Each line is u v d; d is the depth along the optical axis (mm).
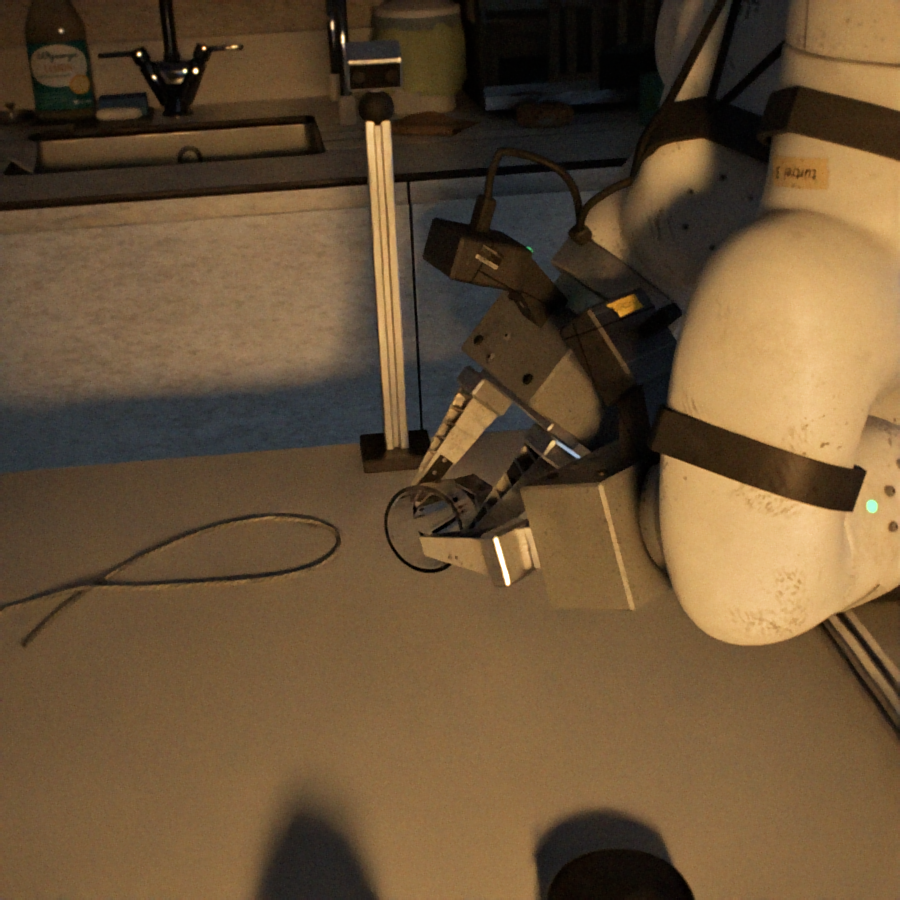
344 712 854
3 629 964
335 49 2406
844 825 739
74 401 1955
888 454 566
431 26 2201
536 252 1966
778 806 755
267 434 2014
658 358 642
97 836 756
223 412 1992
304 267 1927
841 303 491
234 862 732
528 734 826
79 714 864
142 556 1048
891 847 722
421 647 920
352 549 1052
